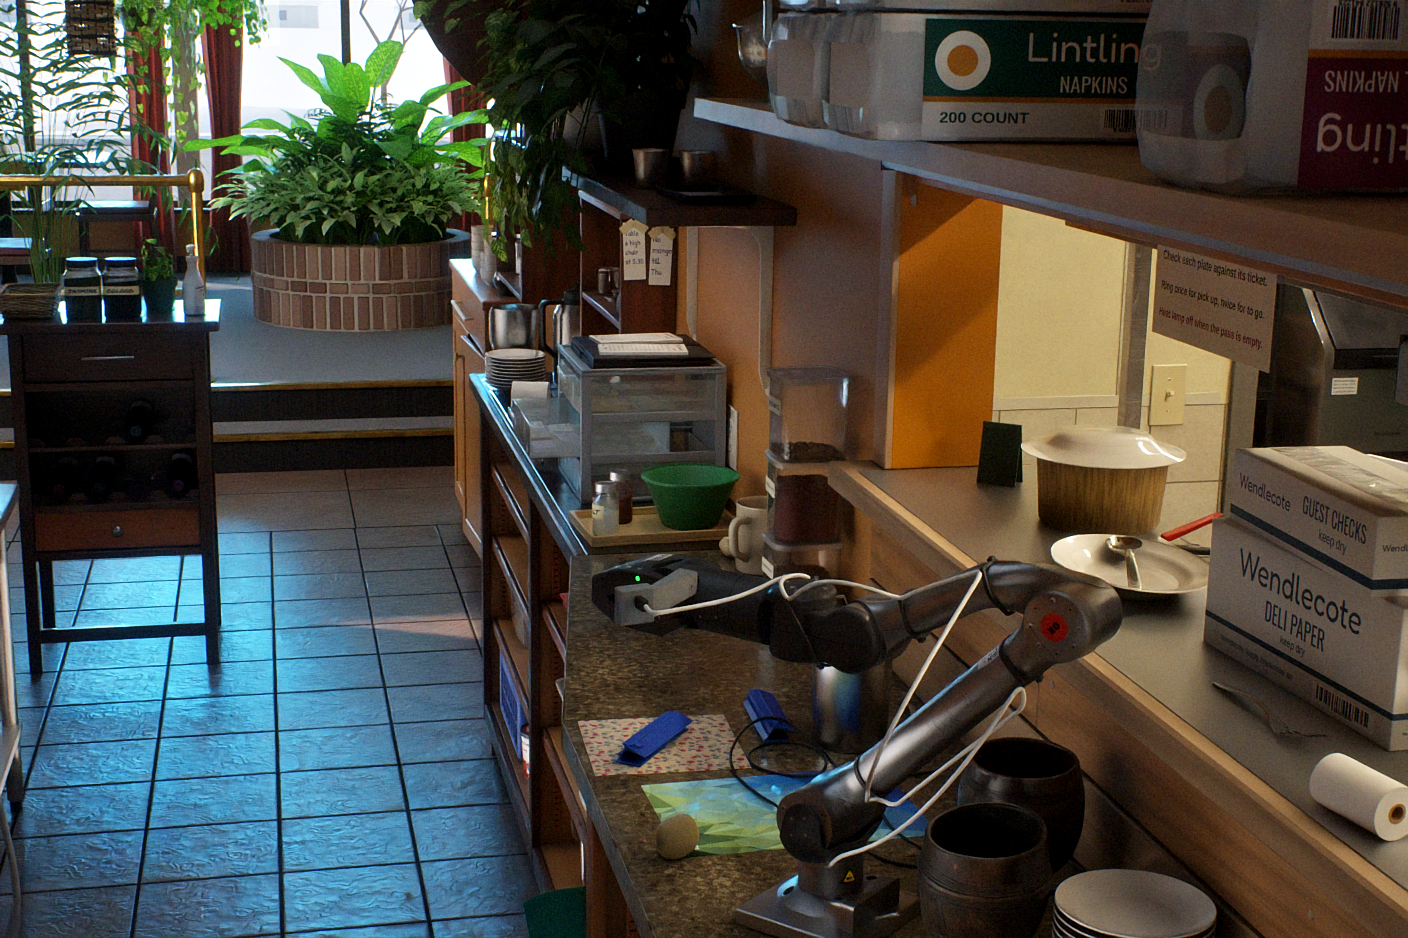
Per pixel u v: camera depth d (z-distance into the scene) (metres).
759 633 1.925
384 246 9.804
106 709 5.379
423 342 9.570
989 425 2.656
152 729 5.236
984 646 2.378
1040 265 3.521
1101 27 1.672
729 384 3.693
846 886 1.932
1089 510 2.384
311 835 4.580
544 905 2.523
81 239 10.875
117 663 5.760
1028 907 1.770
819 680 2.416
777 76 1.959
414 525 7.384
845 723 2.408
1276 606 1.857
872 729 2.417
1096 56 1.677
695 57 3.881
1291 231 1.086
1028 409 3.580
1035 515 2.492
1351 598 1.738
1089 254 3.538
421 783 4.903
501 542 4.885
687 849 2.094
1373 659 1.711
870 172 2.791
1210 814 1.813
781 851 2.129
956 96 1.659
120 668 5.722
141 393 5.932
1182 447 3.670
